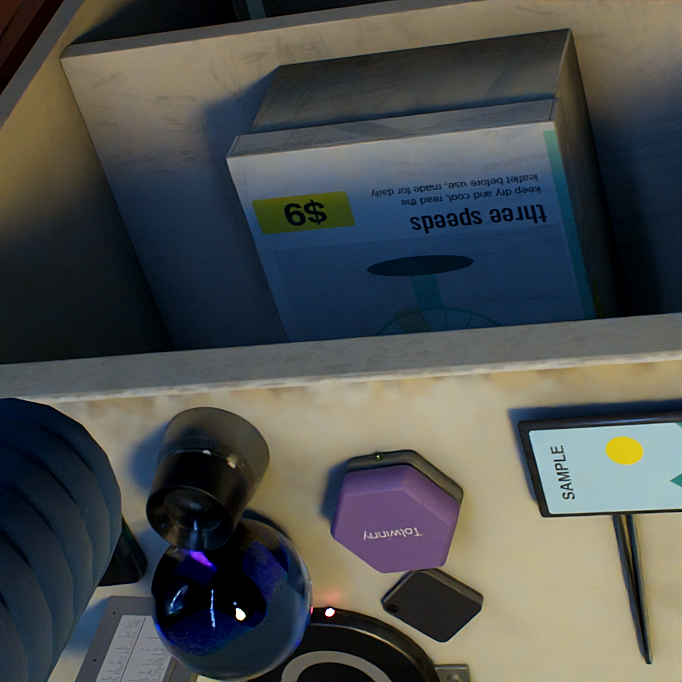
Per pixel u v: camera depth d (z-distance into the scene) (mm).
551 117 1014
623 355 750
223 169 1221
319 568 867
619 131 1138
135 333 1275
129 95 1199
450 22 1114
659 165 1147
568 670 875
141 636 886
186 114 1199
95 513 120
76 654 948
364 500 798
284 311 1139
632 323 765
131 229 1271
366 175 1060
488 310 1104
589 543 819
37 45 1196
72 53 1194
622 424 749
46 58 1177
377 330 1132
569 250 1063
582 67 1115
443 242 1079
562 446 764
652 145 1139
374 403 793
